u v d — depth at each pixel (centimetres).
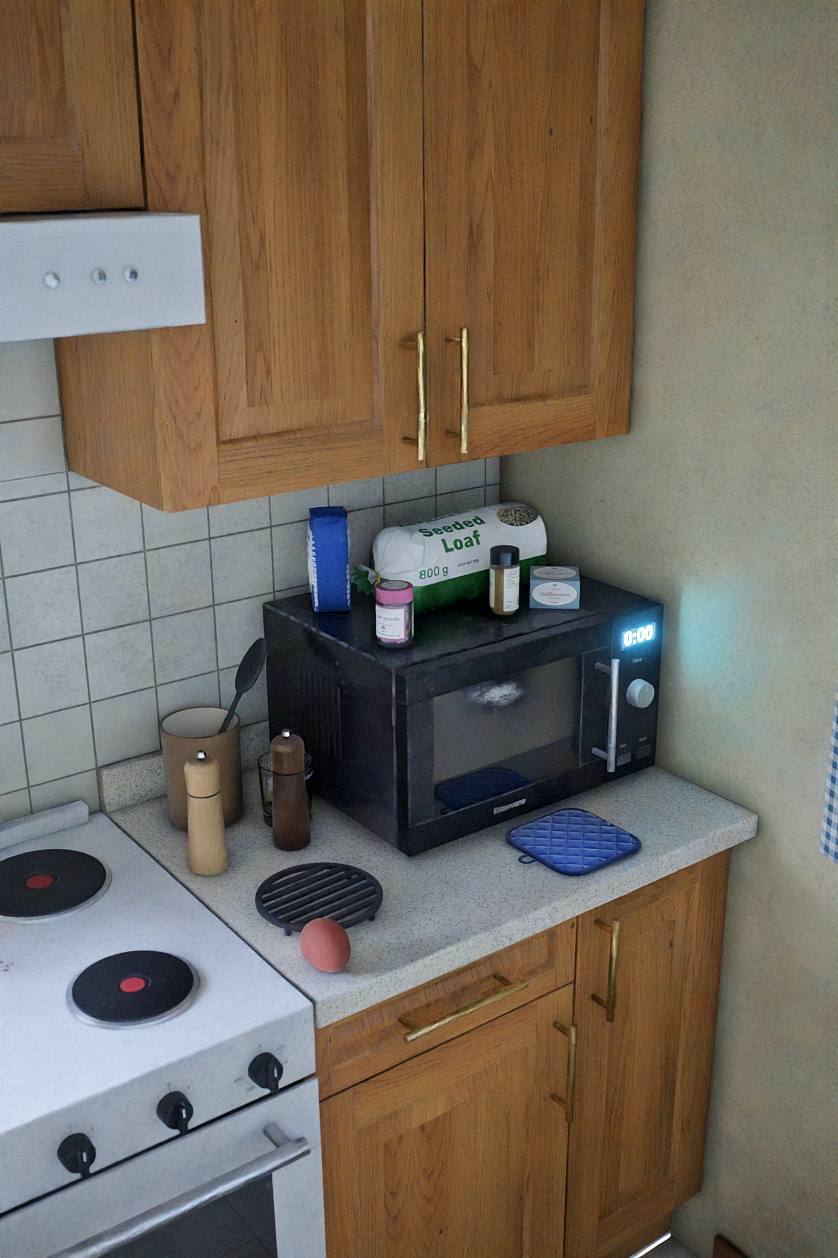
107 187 145.7
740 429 186.9
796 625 186.0
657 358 197.0
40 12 136.8
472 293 180.3
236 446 164.2
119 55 142.5
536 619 196.1
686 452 196.2
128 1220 140.1
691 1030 211.7
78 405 177.4
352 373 171.5
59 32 138.8
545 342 189.4
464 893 178.6
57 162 141.7
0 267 127.2
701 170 182.8
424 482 223.1
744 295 181.4
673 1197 222.4
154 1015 151.8
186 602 202.0
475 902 176.4
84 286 132.7
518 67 174.0
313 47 155.9
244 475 165.9
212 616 205.5
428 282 174.6
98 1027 150.7
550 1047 191.1
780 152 171.6
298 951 165.9
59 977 160.2
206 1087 148.6
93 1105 139.9
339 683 190.7
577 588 199.1
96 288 133.5
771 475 184.1
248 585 207.8
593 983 193.0
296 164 158.8
